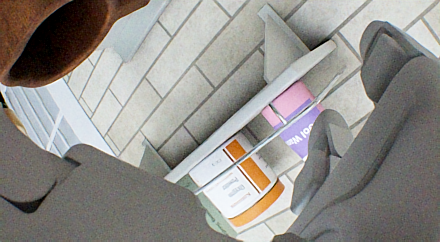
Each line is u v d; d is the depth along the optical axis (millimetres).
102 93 759
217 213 605
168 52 612
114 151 813
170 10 577
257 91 546
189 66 599
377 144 56
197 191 431
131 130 747
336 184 71
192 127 646
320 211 64
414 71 59
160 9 569
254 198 455
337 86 473
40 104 1004
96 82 758
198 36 567
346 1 420
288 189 581
